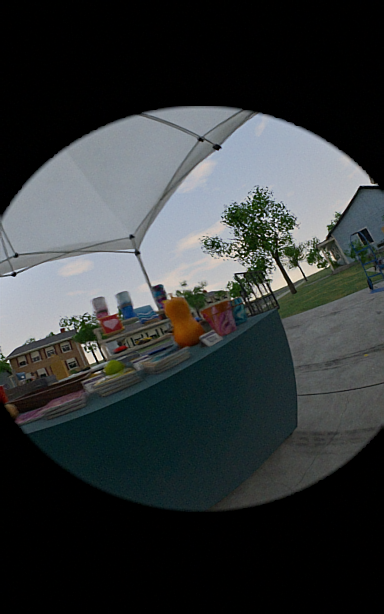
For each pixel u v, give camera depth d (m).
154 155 0.659
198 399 0.287
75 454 0.099
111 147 0.482
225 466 0.244
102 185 0.832
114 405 0.190
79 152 0.415
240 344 0.418
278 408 0.452
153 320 0.748
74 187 0.689
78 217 0.951
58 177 0.498
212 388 0.317
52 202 0.634
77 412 0.163
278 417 0.441
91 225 1.126
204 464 0.220
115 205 1.104
